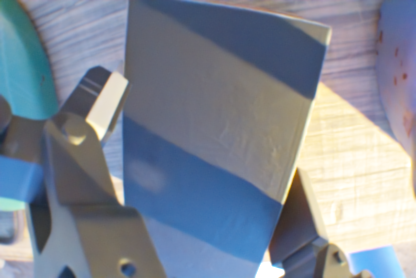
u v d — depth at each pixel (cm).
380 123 13.2
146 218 10.8
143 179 10.0
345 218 15.9
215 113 8.6
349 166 14.5
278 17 7.2
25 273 164.0
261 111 8.4
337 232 16.4
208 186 9.8
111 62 13.8
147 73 8.4
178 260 11.6
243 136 8.8
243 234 10.5
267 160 9.1
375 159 14.1
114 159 16.2
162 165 9.7
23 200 5.9
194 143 9.2
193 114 8.7
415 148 7.8
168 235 11.1
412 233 15.9
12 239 20.9
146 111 8.9
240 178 9.5
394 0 9.4
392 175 14.3
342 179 14.8
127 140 9.4
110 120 6.9
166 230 10.9
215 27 7.6
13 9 12.1
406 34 8.5
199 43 7.8
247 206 9.9
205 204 10.1
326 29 7.1
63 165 5.1
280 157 9.0
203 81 8.3
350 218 15.9
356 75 12.4
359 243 16.7
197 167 9.5
